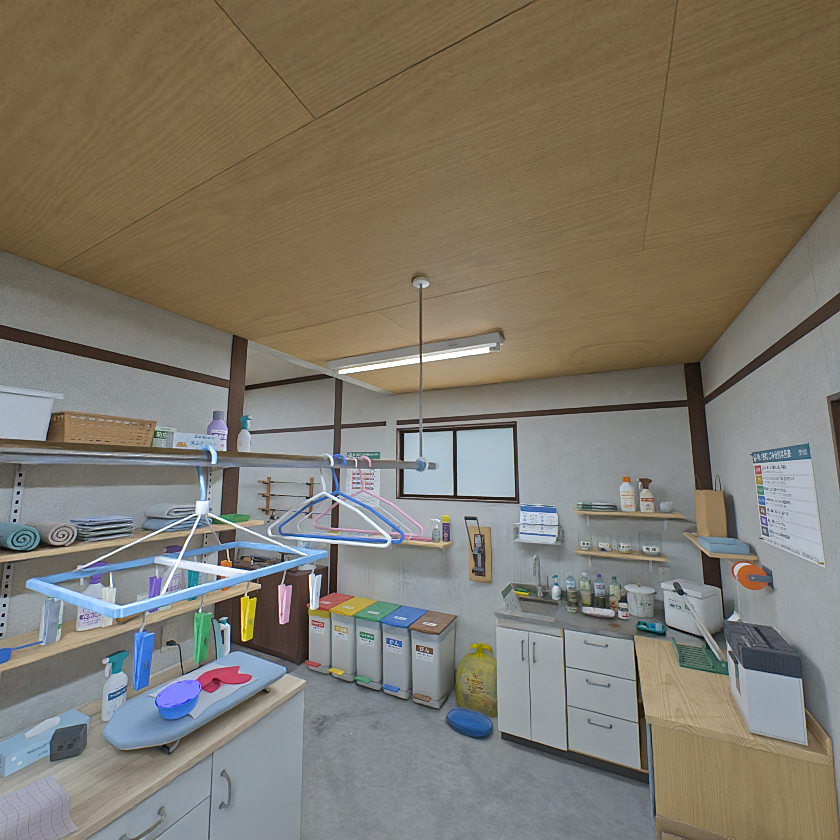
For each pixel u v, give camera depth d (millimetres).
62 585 1401
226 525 1766
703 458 2581
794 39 655
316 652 3371
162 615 1477
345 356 2556
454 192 1048
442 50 687
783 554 1526
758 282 1532
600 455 2885
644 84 744
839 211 1026
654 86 748
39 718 1313
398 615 3201
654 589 2509
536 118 823
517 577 3056
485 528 3206
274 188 1031
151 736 1215
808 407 1269
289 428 4423
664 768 1415
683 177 985
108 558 1540
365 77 736
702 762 1366
